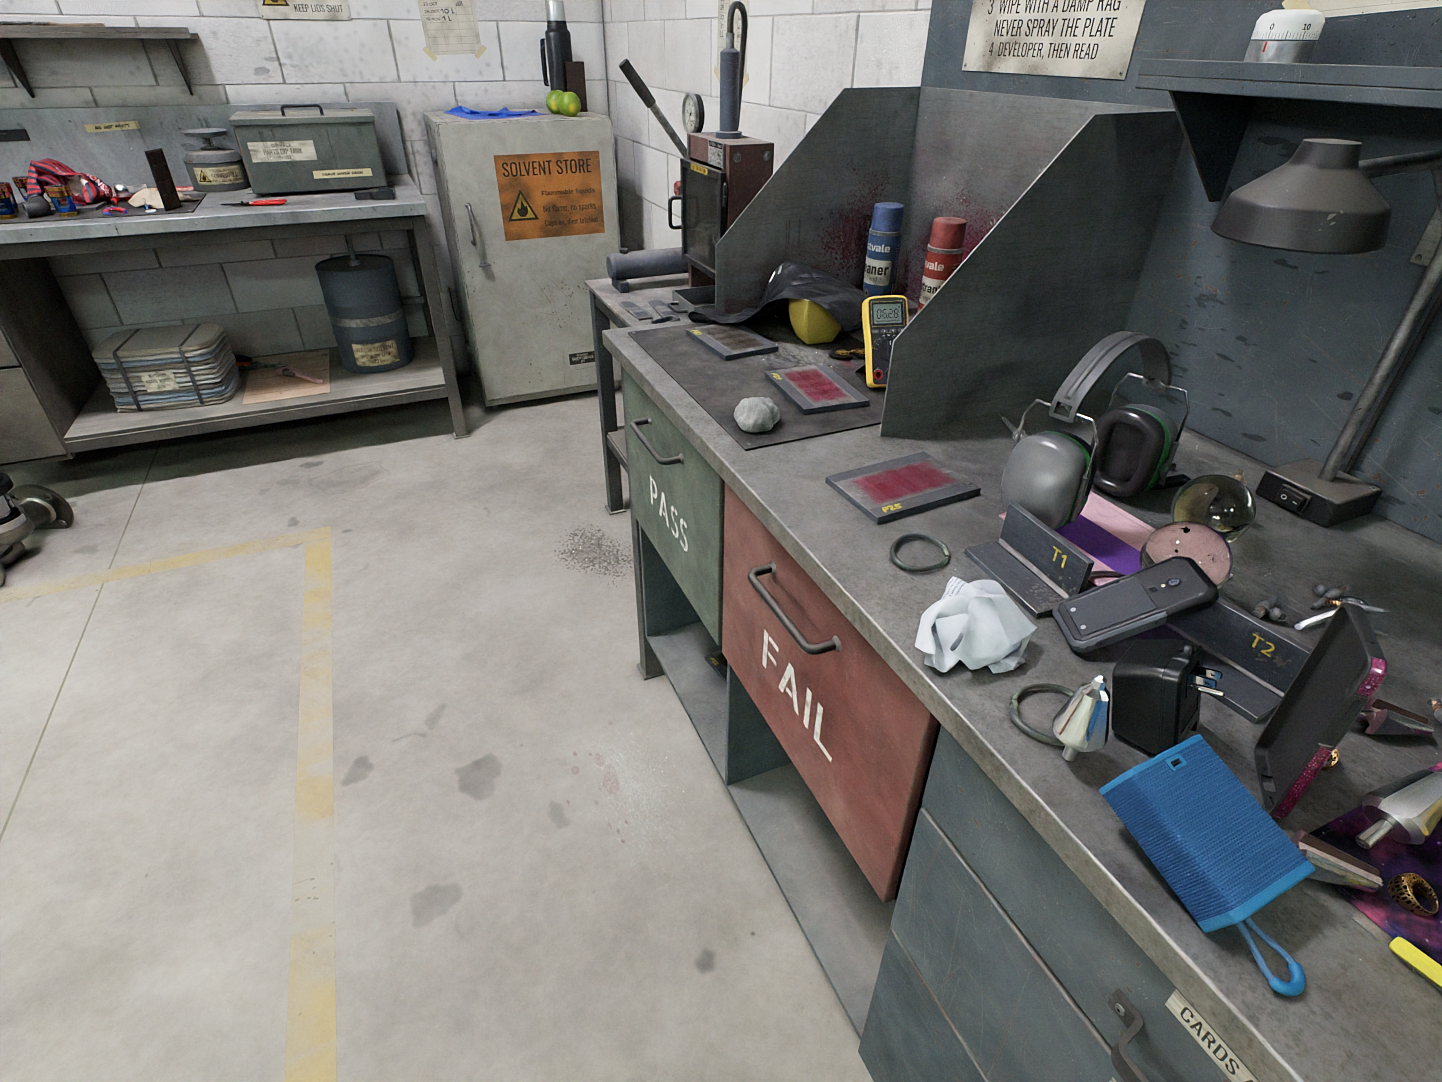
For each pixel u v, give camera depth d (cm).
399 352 304.2
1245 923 48.5
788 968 132.5
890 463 98.5
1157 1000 52.0
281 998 127.9
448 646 201.7
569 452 295.9
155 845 151.8
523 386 323.1
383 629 207.2
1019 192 128.8
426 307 330.7
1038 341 110.4
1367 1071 41.6
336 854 150.4
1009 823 63.1
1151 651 59.0
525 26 298.7
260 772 166.9
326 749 172.4
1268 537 86.2
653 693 187.7
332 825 155.8
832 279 140.8
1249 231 62.6
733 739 139.7
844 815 93.9
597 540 244.4
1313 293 91.5
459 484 274.3
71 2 246.0
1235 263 99.1
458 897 143.0
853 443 105.5
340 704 184.0
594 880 146.1
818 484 95.8
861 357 132.8
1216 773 51.0
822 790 98.7
